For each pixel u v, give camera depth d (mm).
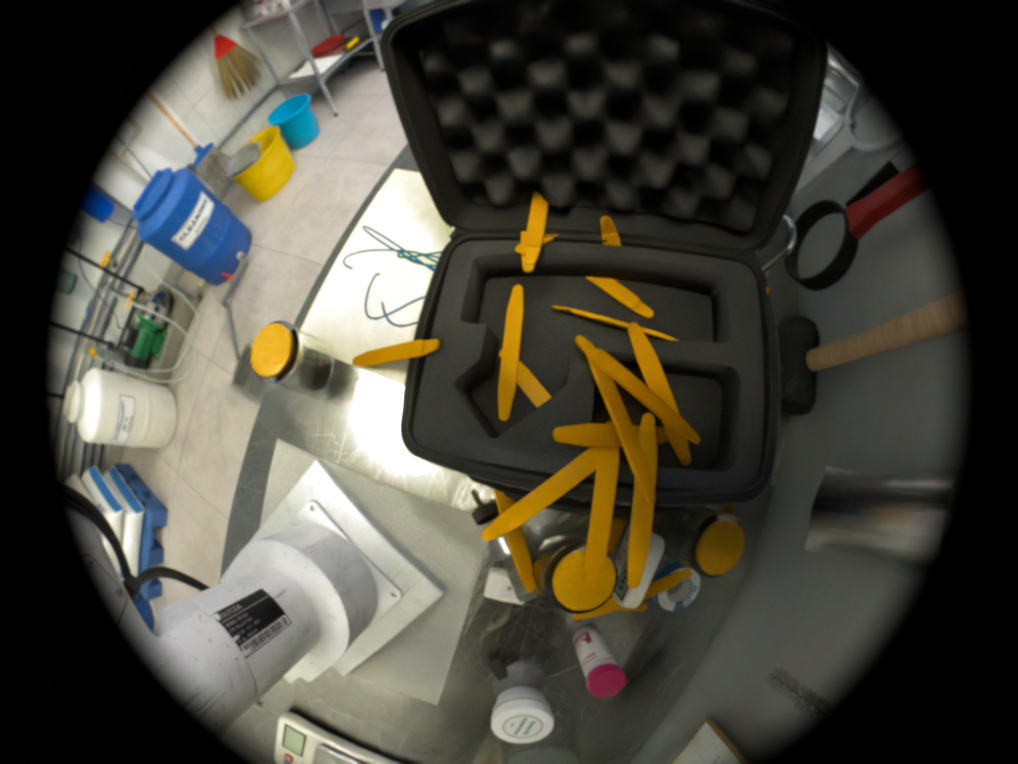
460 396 268
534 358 307
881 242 204
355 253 360
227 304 1224
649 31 129
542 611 292
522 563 268
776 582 243
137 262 957
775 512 297
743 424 216
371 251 361
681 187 233
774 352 218
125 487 905
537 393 297
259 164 1140
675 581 276
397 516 306
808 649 156
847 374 247
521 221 288
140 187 793
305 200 1356
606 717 260
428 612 287
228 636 108
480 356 273
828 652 135
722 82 144
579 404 247
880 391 194
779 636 197
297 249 1300
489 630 287
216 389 1173
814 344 268
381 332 342
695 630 284
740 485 206
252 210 1355
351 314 346
